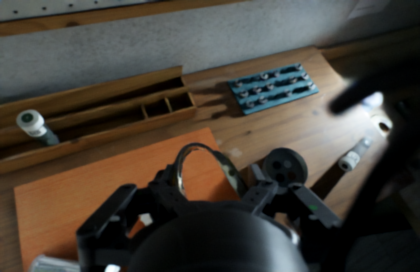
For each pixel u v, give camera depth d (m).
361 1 0.719
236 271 0.066
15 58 0.442
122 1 0.412
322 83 0.734
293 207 0.174
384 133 0.785
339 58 0.933
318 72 0.752
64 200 0.479
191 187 0.531
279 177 0.569
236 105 0.648
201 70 0.692
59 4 0.376
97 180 0.506
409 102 0.845
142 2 0.428
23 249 0.433
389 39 0.981
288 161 0.591
